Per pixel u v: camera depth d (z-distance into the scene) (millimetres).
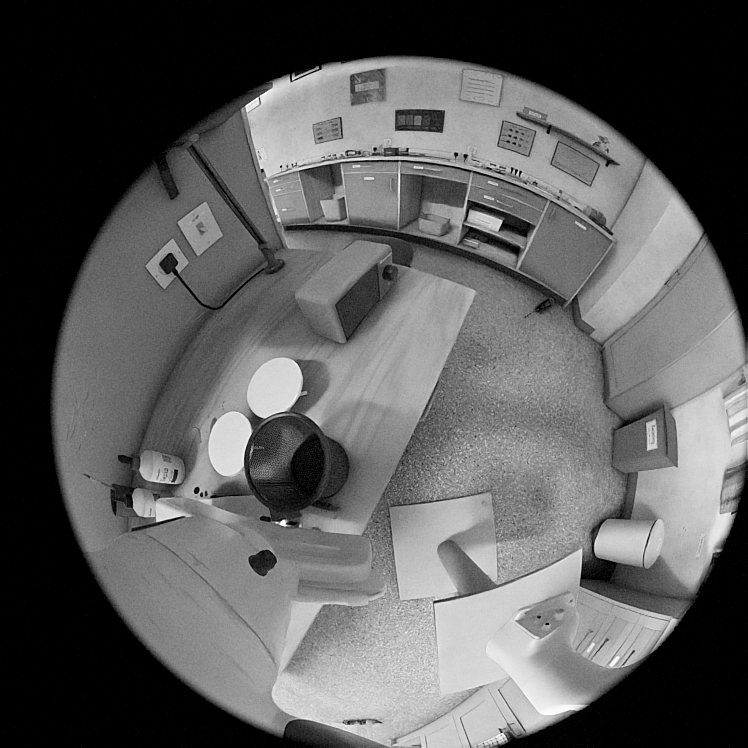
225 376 295
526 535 850
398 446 265
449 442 1020
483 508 897
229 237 277
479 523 872
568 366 1212
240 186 192
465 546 834
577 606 464
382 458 259
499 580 768
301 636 158
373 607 721
